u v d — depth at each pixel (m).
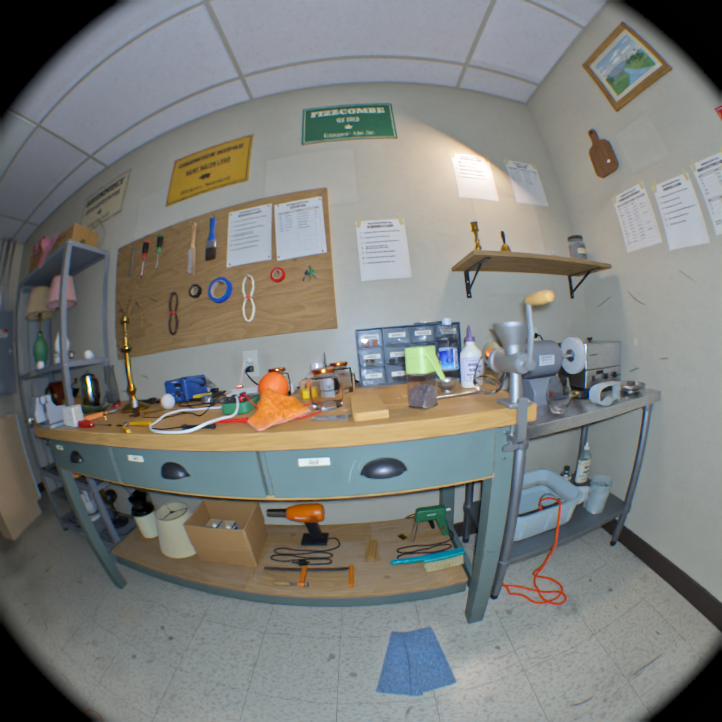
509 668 0.434
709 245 0.329
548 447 1.223
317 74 0.864
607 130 0.569
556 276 1.131
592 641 0.383
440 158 1.054
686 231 0.419
